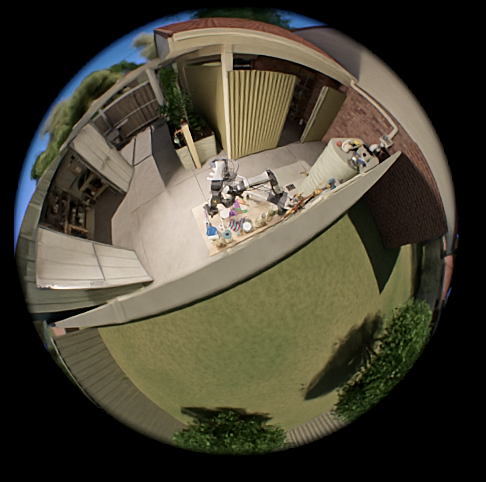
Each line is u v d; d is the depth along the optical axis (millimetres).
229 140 1892
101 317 157
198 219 1205
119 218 2130
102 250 1122
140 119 2643
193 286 193
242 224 1183
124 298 181
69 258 484
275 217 1209
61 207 1173
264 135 1995
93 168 1158
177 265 1926
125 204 2210
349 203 231
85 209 2003
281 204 1213
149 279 1733
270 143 2284
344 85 782
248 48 378
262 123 1697
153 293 187
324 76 969
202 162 2405
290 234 213
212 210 836
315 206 227
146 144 2708
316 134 2366
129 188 2318
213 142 2054
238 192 903
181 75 1864
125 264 1457
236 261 203
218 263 202
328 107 1421
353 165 932
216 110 1604
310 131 2202
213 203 755
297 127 2835
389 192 1375
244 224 1097
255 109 1362
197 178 2310
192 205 2172
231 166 2373
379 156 1254
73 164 1034
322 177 1395
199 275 197
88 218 2158
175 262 1937
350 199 234
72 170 1078
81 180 1505
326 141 2542
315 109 1579
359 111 1016
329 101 1245
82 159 821
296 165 2409
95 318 152
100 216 2158
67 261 441
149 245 1999
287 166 2393
